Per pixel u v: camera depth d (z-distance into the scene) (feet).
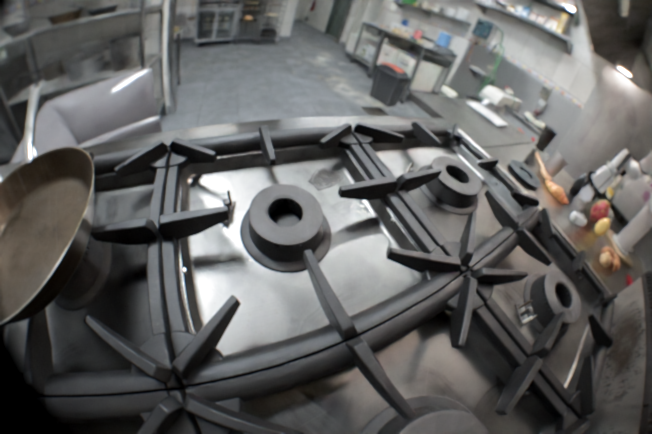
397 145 2.057
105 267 0.431
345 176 1.608
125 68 2.382
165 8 2.883
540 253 1.284
